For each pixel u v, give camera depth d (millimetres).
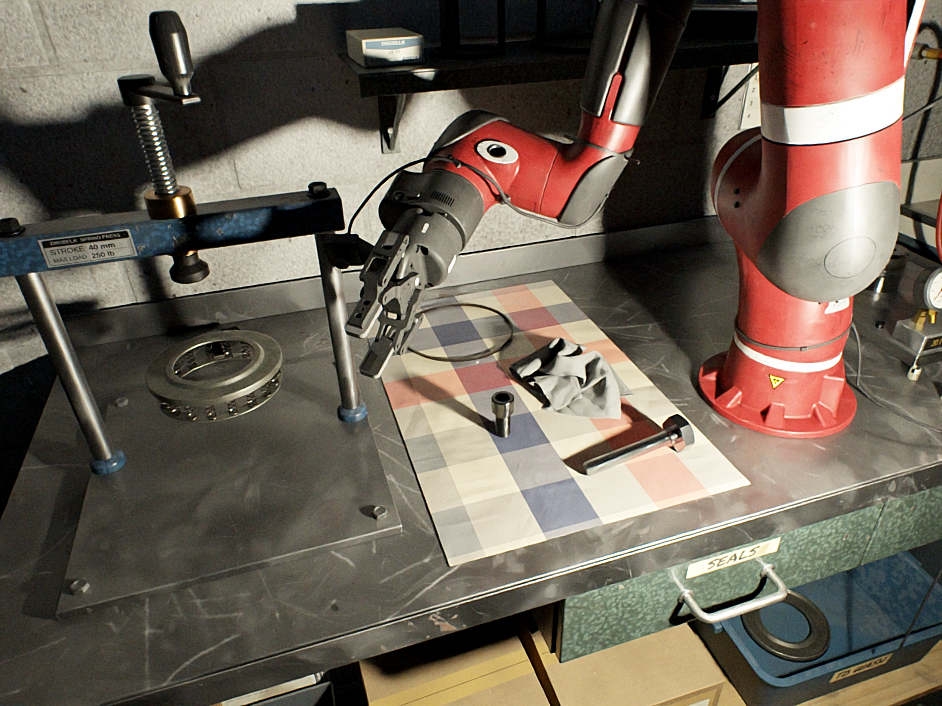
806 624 1410
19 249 660
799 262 600
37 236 660
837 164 535
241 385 765
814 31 491
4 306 1051
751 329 867
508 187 745
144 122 646
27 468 849
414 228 668
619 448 851
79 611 655
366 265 608
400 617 650
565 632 774
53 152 966
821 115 519
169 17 545
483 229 1245
